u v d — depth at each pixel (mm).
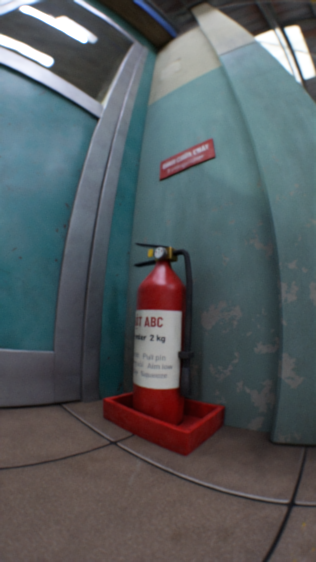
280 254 341
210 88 618
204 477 200
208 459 246
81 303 523
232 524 102
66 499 131
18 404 342
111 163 646
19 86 387
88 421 364
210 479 194
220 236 483
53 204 498
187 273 420
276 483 157
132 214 702
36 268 450
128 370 575
